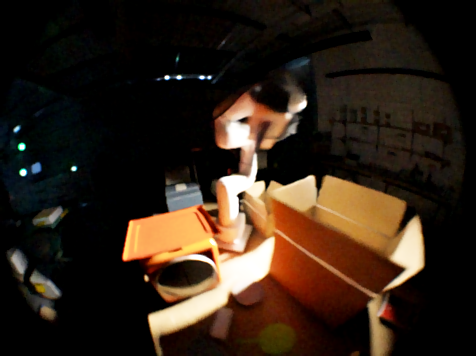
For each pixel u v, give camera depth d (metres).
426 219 0.683
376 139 1.635
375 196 0.287
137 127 4.458
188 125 5.350
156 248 0.254
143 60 2.698
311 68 2.344
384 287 0.087
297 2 0.535
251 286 0.368
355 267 0.150
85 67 1.663
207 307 0.310
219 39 2.414
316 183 2.694
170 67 3.560
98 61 1.663
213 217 0.806
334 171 2.642
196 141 5.678
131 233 0.288
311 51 1.448
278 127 0.229
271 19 1.618
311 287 0.252
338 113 2.243
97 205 2.598
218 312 0.278
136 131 4.480
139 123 4.452
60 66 0.906
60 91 1.544
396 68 0.701
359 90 1.647
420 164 0.848
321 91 2.428
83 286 0.688
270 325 0.237
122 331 0.451
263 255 0.514
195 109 5.288
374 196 0.290
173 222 0.349
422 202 0.816
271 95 0.204
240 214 0.665
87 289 0.683
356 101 1.793
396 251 0.143
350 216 0.343
